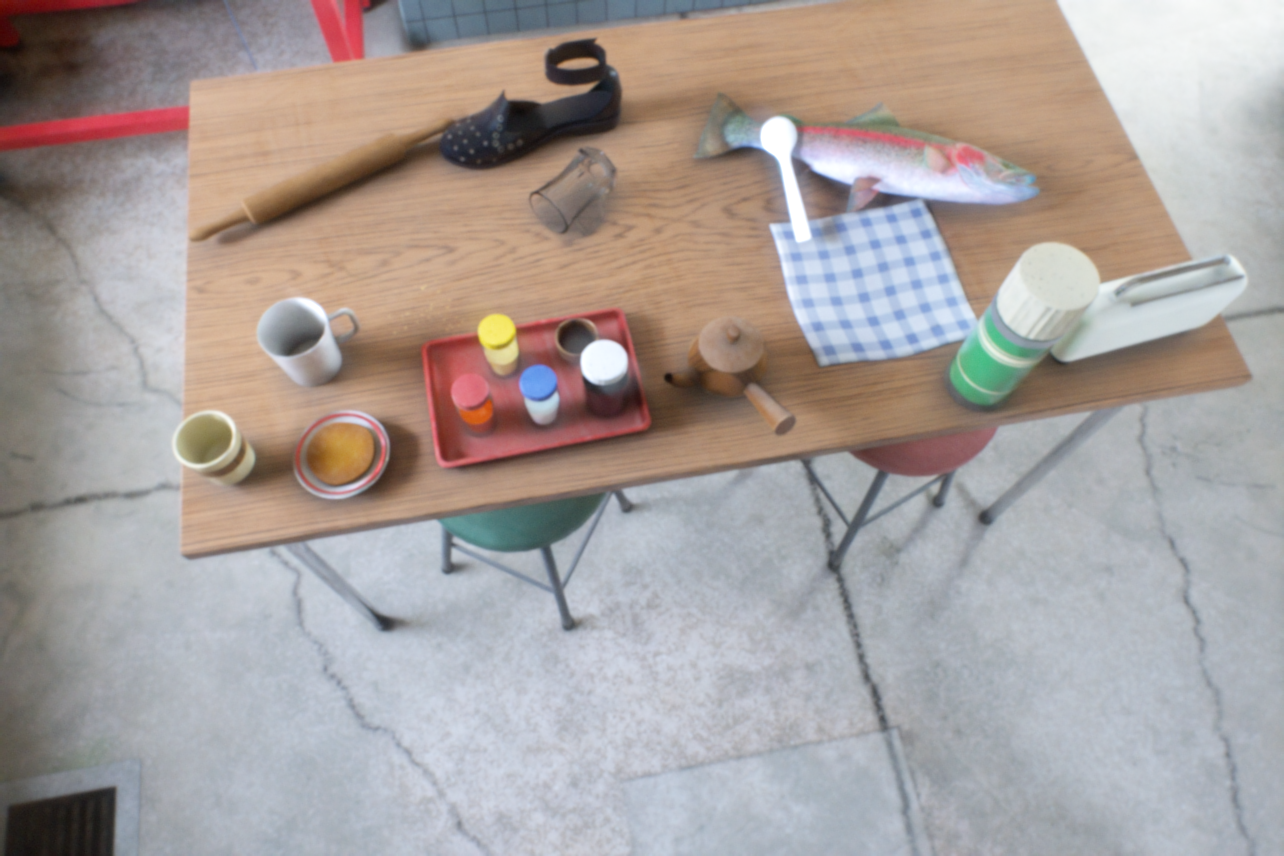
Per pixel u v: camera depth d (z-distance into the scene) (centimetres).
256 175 122.8
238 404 108.8
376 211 120.5
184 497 103.9
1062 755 160.2
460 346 111.4
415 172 123.3
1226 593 172.4
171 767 157.5
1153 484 181.4
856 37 134.6
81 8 231.5
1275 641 168.8
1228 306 198.8
